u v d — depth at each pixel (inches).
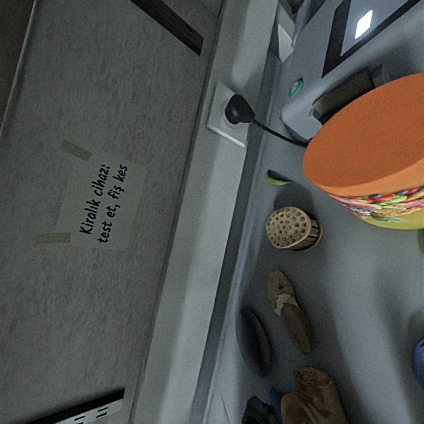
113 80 8.10
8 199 6.64
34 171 6.95
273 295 7.93
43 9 6.69
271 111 13.34
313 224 7.10
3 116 5.99
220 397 11.78
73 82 7.35
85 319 8.36
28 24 6.51
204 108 8.21
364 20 4.34
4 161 6.49
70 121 7.41
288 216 7.84
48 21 6.79
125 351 9.51
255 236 11.93
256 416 4.25
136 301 9.59
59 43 7.01
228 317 12.84
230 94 8.54
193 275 8.70
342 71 4.95
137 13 8.38
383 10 3.94
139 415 7.82
